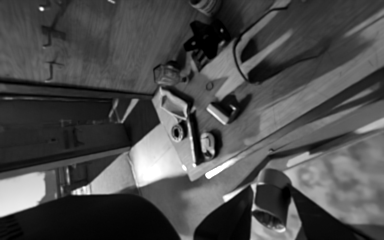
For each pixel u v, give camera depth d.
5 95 2.475
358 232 0.299
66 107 3.255
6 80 0.401
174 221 2.132
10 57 0.366
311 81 0.311
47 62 0.413
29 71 0.410
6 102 2.545
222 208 0.111
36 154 2.110
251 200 0.132
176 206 2.075
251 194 0.136
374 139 0.277
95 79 0.532
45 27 0.351
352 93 0.294
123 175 3.569
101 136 2.853
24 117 2.989
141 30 0.470
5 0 0.291
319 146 0.771
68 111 3.390
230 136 0.458
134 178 3.092
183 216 1.974
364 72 0.258
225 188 1.462
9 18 0.313
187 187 1.879
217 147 0.497
